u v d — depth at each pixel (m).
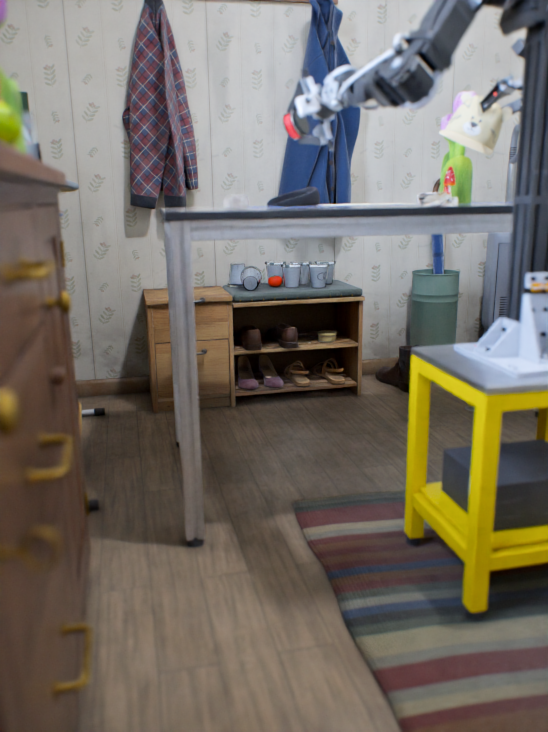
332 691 1.084
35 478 0.683
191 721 1.026
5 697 0.503
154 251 2.661
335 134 2.553
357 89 1.205
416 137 2.795
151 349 2.436
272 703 1.060
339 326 2.839
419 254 2.927
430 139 2.811
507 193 2.859
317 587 1.372
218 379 2.523
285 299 2.504
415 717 1.015
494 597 1.319
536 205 1.226
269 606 1.311
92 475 1.947
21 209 0.763
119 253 2.632
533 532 1.272
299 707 1.051
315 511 1.684
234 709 1.049
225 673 1.128
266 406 2.563
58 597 0.841
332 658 1.161
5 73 2.388
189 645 1.201
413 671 1.113
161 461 2.043
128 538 1.583
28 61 2.395
